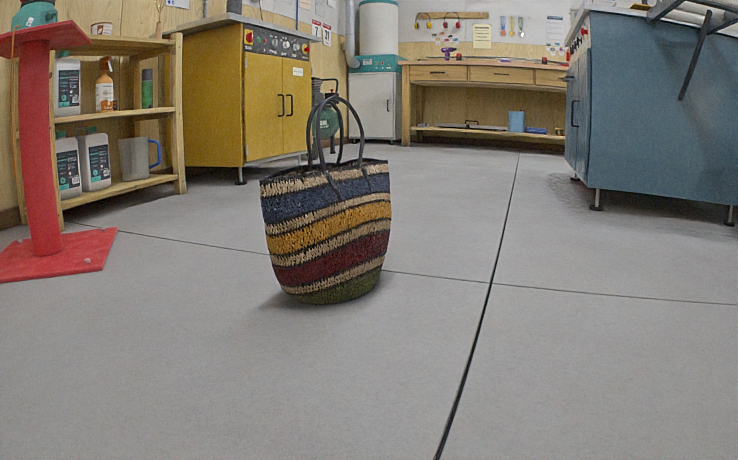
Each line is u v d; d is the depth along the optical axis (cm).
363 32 449.1
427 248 118.2
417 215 154.8
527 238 126.8
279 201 73.5
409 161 316.2
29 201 97.7
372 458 44.0
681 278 90.5
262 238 127.2
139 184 172.0
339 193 79.3
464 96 476.1
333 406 53.4
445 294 88.5
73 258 102.4
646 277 92.8
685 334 64.2
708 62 126.8
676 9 108.1
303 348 67.8
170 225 142.0
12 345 57.8
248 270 101.5
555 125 447.3
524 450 43.5
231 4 245.5
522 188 212.2
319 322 76.7
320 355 65.9
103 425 44.2
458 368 61.8
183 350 65.0
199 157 222.1
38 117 93.9
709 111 132.3
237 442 45.4
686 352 58.4
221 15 183.0
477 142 484.0
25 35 79.0
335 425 49.7
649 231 134.0
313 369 62.0
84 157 151.6
